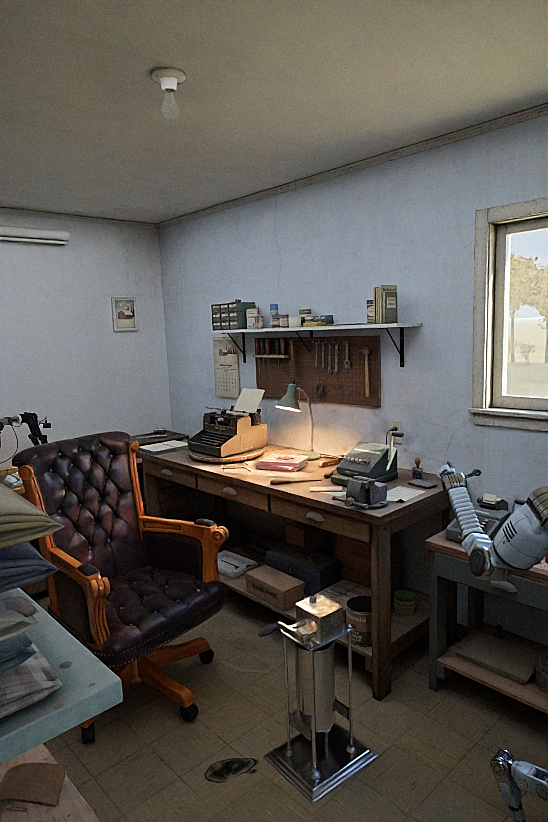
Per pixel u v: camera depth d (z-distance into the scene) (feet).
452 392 8.810
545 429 7.792
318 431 11.077
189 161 9.030
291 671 8.732
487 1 4.820
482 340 8.276
